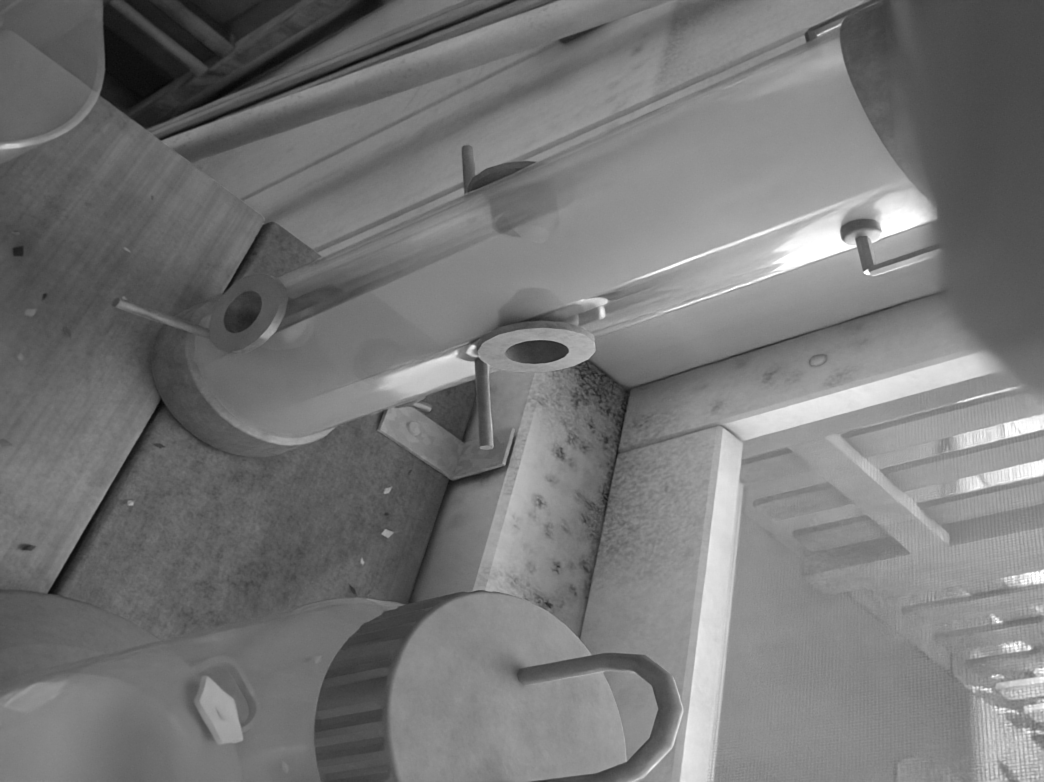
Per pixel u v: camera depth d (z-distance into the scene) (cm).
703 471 56.3
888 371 54.0
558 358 40.5
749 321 59.2
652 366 62.7
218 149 85.2
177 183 50.9
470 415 59.9
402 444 54.5
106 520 42.4
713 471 56.0
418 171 96.1
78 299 45.1
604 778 23.6
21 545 39.7
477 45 75.6
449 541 53.5
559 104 89.5
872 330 56.5
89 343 44.7
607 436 61.2
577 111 86.7
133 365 45.7
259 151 126.0
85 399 43.6
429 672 24.6
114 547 42.2
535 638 27.3
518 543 53.0
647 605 52.3
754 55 77.6
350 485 51.5
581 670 25.6
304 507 49.1
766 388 57.9
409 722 23.7
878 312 57.2
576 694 27.6
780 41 76.7
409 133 103.6
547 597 53.0
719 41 81.5
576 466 58.3
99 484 42.7
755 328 59.5
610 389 63.1
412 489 54.1
